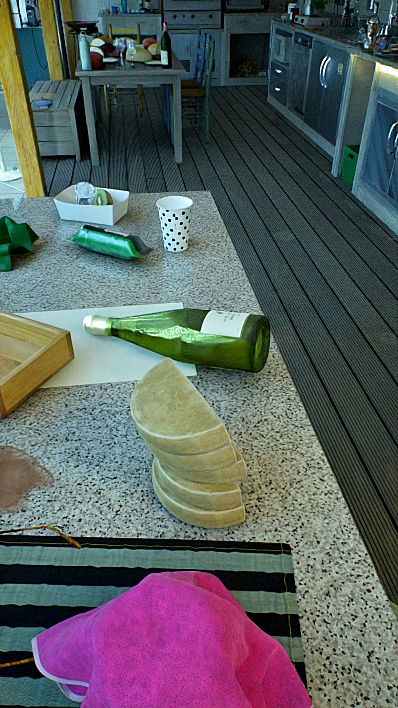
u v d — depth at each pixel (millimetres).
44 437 648
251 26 7443
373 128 3624
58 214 1248
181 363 771
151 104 6770
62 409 690
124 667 340
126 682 334
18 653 444
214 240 1128
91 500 571
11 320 781
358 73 3925
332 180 4314
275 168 4583
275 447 634
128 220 1219
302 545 526
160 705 325
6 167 4580
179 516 543
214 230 1172
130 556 515
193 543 527
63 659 380
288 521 549
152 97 7137
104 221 1192
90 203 1171
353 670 434
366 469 1812
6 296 931
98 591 486
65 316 877
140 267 1024
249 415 680
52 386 728
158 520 550
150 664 342
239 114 6303
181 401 494
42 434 652
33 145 3609
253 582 493
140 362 773
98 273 1003
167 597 379
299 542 529
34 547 524
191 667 340
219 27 7418
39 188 3788
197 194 1363
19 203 1305
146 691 330
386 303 2708
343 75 4432
